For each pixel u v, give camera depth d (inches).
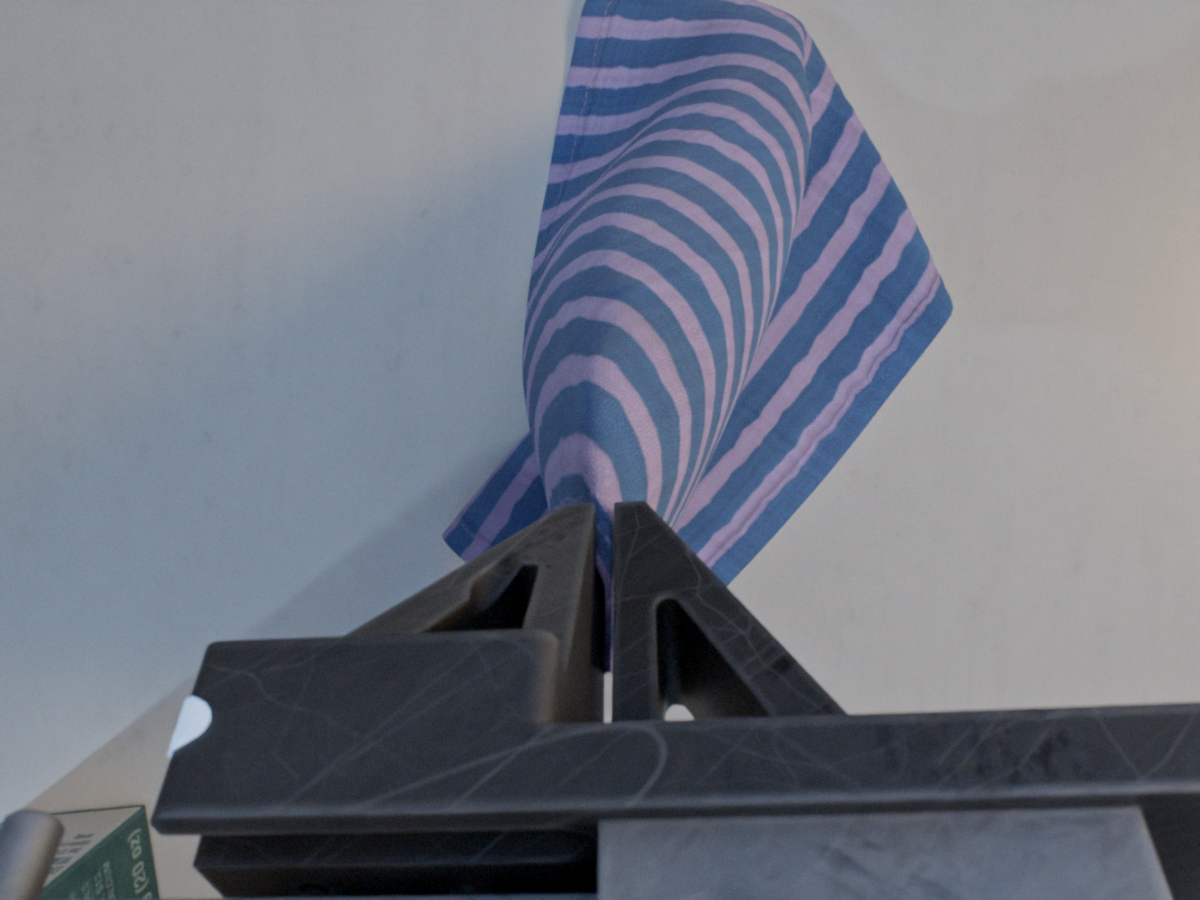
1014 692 14.14
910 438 14.01
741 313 8.53
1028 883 2.76
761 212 9.55
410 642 3.40
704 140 10.31
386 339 14.34
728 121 10.66
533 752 3.08
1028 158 13.71
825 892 2.80
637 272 7.81
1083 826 2.85
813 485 14.07
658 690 4.45
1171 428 13.81
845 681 14.26
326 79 14.17
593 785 2.99
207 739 3.22
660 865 2.90
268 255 14.36
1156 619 13.97
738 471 14.12
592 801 2.95
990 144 13.73
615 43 13.56
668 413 6.57
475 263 14.20
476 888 3.49
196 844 14.93
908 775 2.91
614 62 13.58
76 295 14.55
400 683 3.30
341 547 14.54
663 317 7.36
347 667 3.36
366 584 14.56
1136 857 2.78
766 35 12.28
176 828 3.12
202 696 3.34
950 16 13.66
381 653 3.39
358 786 3.06
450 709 3.21
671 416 6.59
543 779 3.02
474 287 14.22
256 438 14.52
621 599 4.68
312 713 3.25
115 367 14.58
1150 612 13.97
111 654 14.83
